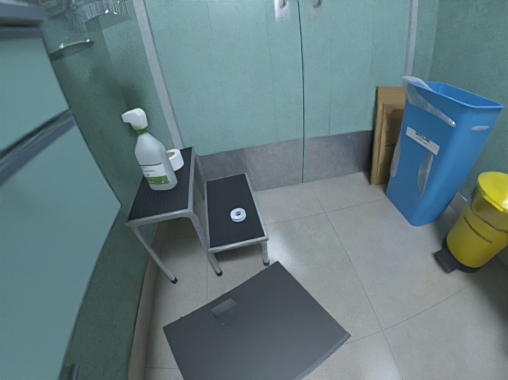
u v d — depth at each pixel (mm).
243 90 847
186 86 810
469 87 596
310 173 1154
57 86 224
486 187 442
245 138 988
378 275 676
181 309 698
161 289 774
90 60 546
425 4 587
